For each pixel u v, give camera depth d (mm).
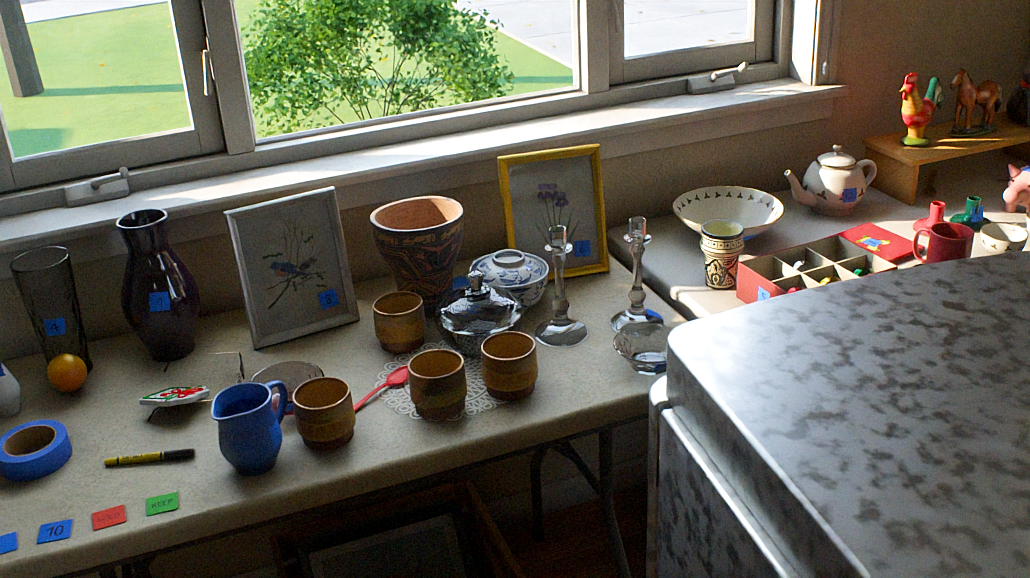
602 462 1775
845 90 2175
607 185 2091
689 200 2065
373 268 1962
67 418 1544
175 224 1760
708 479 1120
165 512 1322
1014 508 897
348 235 1913
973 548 854
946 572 830
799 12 2162
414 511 2039
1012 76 2418
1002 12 2320
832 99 2211
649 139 2069
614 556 1815
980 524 881
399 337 1651
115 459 1421
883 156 2175
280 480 1376
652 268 1919
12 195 1729
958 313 1234
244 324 1801
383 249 1719
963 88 2148
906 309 1252
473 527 2137
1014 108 2250
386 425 1486
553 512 2399
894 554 856
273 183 1793
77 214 1714
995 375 1101
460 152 1889
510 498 2335
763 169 2232
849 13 2148
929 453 982
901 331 1203
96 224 1677
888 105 2298
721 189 2088
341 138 1917
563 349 1660
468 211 1991
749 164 2211
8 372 1545
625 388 1542
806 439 1017
